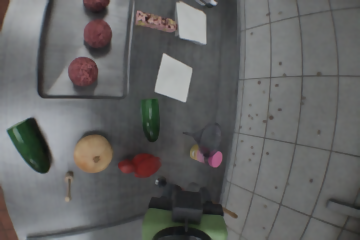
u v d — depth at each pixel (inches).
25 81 9.14
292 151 14.71
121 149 15.08
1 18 22.49
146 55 15.16
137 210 17.14
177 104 18.50
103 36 10.46
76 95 11.70
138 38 14.31
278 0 14.28
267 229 16.18
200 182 23.37
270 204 16.36
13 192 9.15
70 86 11.32
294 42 13.78
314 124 12.77
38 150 9.25
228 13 20.16
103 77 12.88
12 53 8.04
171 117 18.24
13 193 9.14
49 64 9.97
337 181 10.45
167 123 18.02
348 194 9.32
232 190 21.27
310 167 12.95
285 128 15.45
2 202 28.50
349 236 8.19
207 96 21.48
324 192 11.40
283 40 14.83
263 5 16.11
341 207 9.34
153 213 6.23
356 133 9.23
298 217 13.28
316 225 11.43
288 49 14.50
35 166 9.15
